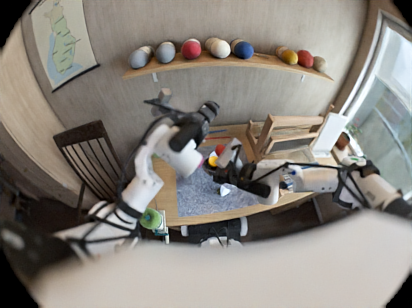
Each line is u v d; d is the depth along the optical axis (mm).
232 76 684
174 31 441
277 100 858
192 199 661
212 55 489
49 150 468
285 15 387
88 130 498
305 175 297
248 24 447
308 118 607
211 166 523
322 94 830
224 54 428
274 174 321
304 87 775
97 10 217
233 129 964
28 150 265
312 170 299
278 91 795
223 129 949
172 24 411
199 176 741
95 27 283
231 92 770
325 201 1111
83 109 603
